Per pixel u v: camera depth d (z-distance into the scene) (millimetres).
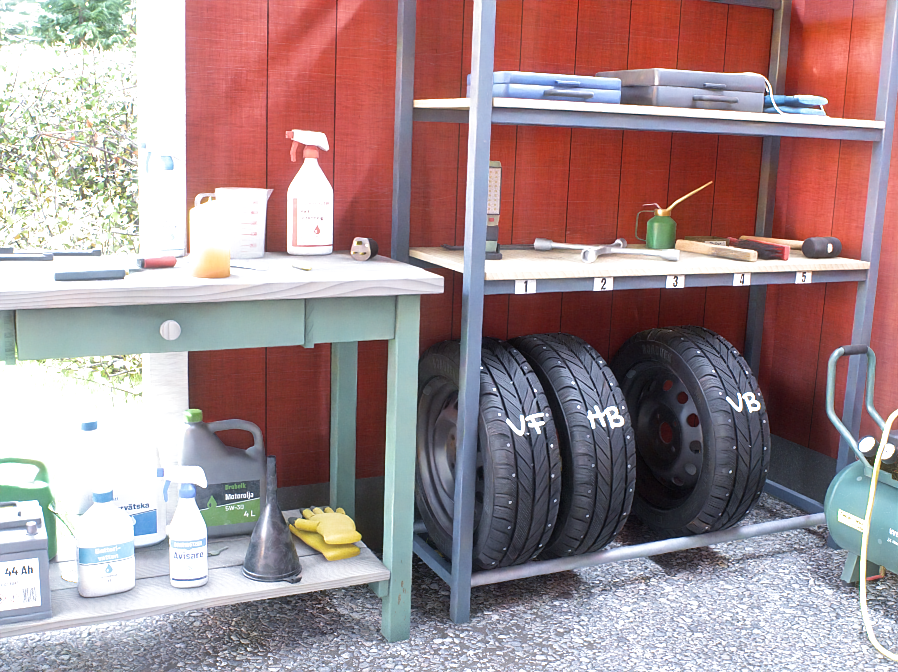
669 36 2787
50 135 5783
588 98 2243
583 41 2678
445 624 2300
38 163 7498
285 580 2097
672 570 2631
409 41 2420
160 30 2181
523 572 2356
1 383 4097
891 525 2343
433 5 2485
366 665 2109
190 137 2302
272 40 2338
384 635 2228
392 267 2176
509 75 2167
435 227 2602
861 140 2804
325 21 2381
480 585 2507
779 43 2885
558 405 2309
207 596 2016
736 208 2999
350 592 2442
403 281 2029
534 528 2247
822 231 2955
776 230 3080
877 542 2382
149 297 1825
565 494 2316
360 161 2484
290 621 2286
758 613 2401
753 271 2467
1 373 4250
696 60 2840
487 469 2212
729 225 3000
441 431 2483
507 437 2194
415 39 2482
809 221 3000
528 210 2706
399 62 2432
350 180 2482
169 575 2103
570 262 2375
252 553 2108
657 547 2515
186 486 2019
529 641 2236
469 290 2154
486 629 2275
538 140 2678
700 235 2962
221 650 2144
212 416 2450
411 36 2420
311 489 2598
